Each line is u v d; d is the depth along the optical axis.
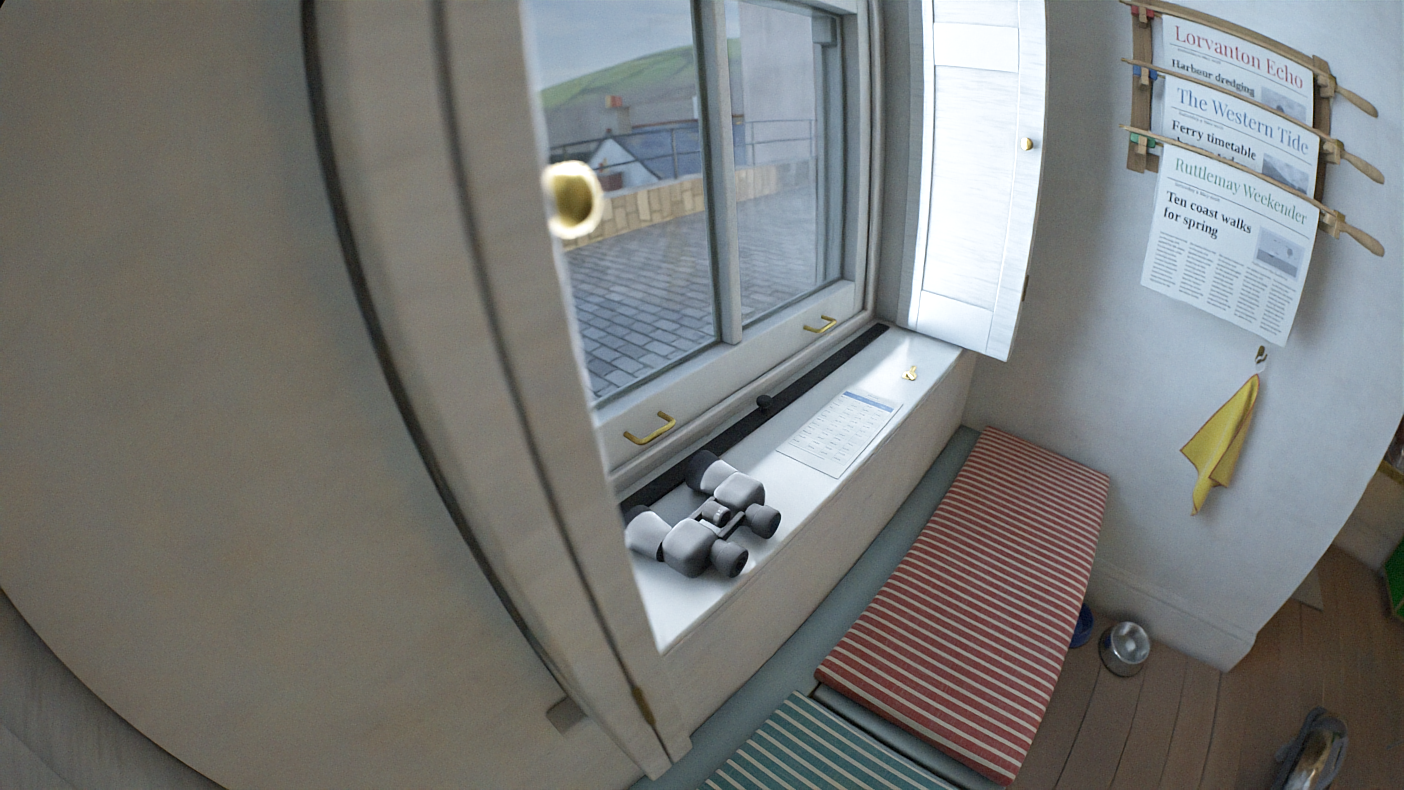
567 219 0.138
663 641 0.436
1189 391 0.758
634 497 0.600
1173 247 0.593
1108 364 0.905
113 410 0.095
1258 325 0.496
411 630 0.255
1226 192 0.463
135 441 0.107
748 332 0.740
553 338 0.130
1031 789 0.743
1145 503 0.928
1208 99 0.429
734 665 0.674
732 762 0.579
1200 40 0.393
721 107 0.524
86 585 0.079
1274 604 0.619
